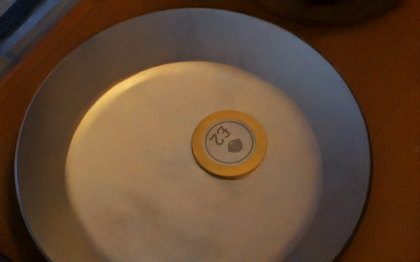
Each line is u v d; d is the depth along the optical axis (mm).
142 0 438
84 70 406
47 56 425
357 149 384
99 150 399
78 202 388
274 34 408
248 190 390
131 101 409
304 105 404
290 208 386
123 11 435
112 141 401
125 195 390
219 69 415
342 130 391
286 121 404
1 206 393
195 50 415
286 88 408
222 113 403
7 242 385
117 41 410
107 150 399
